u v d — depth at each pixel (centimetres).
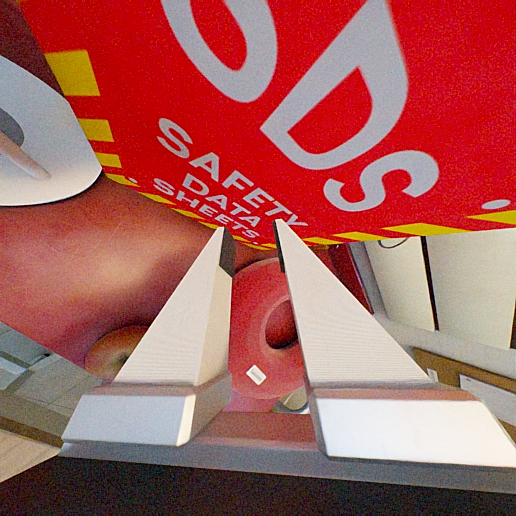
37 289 17.7
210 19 5.5
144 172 16.4
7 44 16.1
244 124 8.6
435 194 9.3
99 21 6.3
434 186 8.8
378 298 47.8
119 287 21.5
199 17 5.5
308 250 6.4
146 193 21.5
